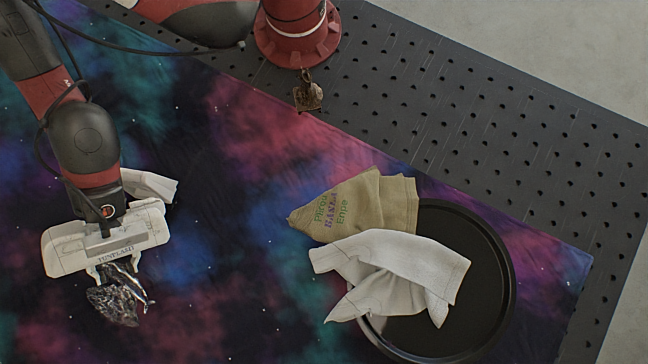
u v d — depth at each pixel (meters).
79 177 0.669
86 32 1.049
